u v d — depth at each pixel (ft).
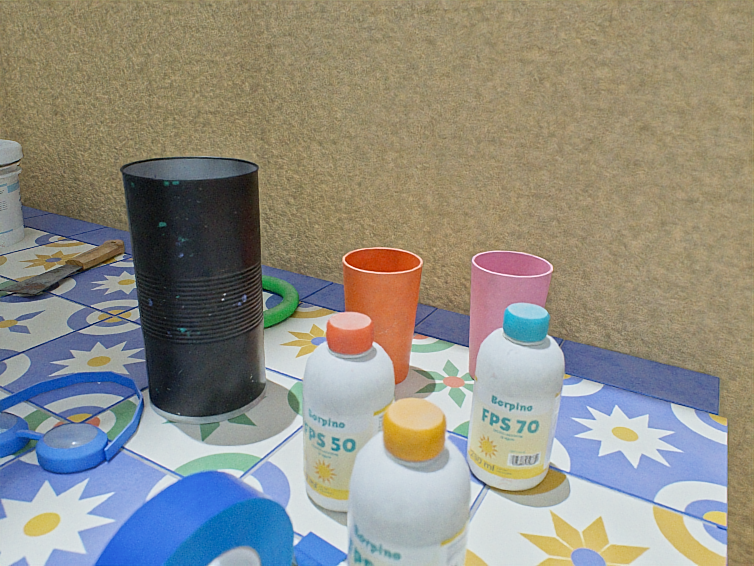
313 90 2.335
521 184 2.033
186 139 2.759
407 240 2.326
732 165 1.708
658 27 1.697
